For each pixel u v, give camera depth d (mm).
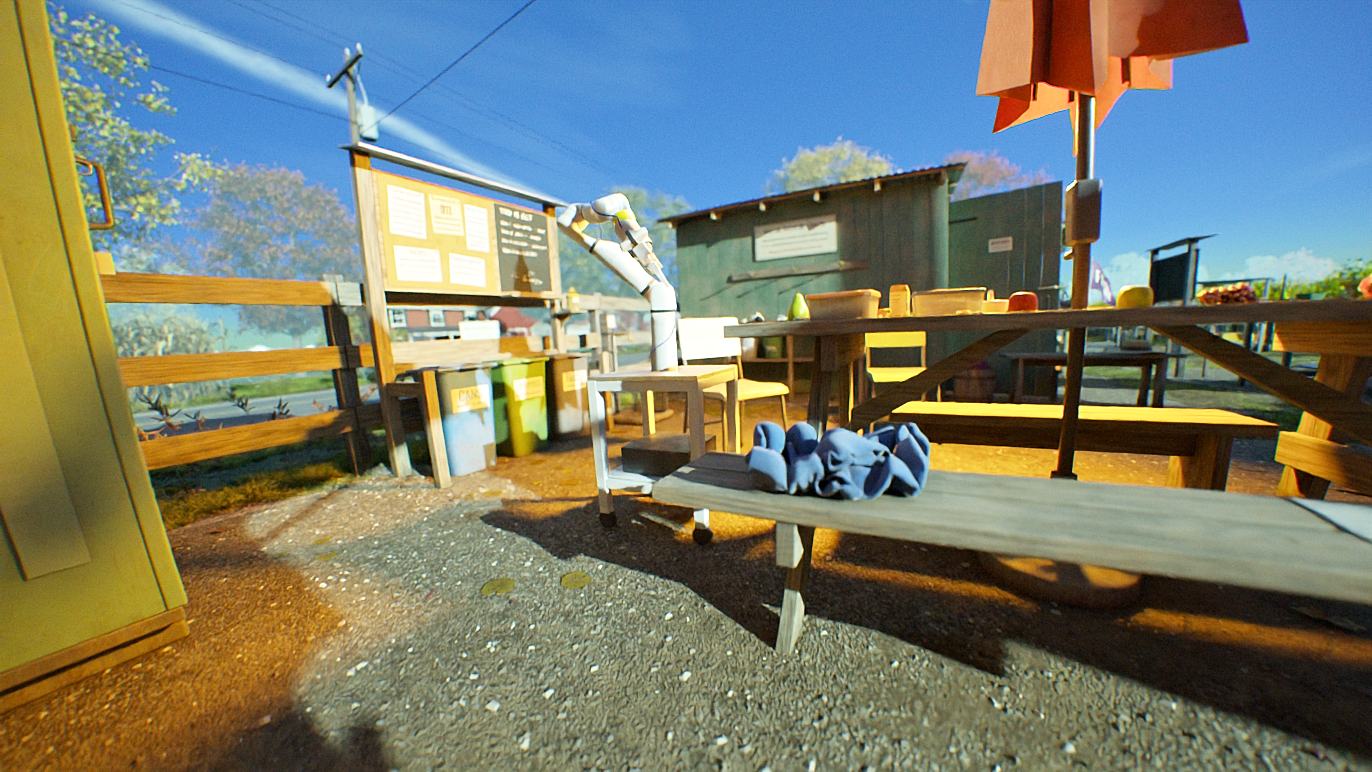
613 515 1605
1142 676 724
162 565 912
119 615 849
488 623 1049
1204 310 639
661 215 27286
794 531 715
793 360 4300
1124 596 913
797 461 754
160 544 909
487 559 1391
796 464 716
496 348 3235
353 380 2361
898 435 801
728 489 797
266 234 19132
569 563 1355
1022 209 3535
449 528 1647
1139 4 756
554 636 997
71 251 776
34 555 743
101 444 827
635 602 1132
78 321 792
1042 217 3439
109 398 835
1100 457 1993
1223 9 671
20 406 727
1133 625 858
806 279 4443
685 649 939
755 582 1197
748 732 711
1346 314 551
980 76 847
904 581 1134
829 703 759
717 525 1594
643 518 1693
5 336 708
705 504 790
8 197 703
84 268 794
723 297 4952
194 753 661
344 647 950
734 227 4733
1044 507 607
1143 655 773
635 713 765
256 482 2122
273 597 1159
